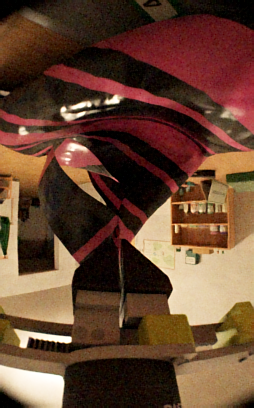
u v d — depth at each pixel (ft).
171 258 9.603
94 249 0.533
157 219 10.352
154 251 10.335
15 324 0.276
